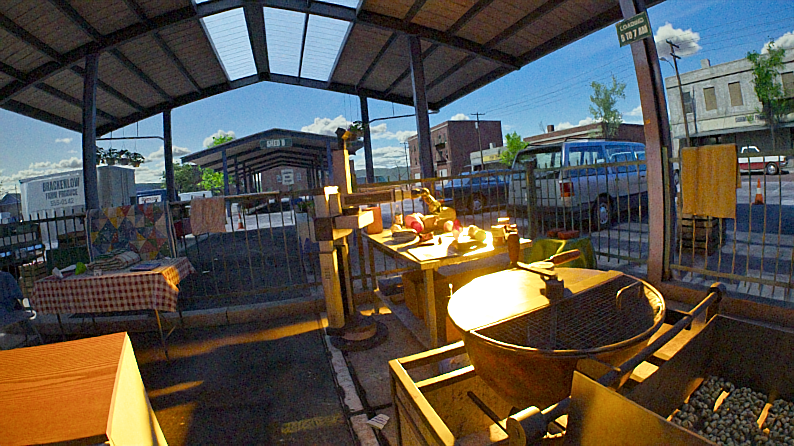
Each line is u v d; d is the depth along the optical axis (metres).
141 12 4.877
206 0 5.649
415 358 0.884
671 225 2.242
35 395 0.425
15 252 3.586
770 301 1.340
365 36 7.979
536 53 7.251
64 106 6.499
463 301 0.730
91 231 2.316
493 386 0.579
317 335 2.570
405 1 6.213
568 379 0.461
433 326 1.711
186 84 9.261
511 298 0.706
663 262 2.388
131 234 2.468
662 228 2.267
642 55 2.226
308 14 6.685
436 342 1.720
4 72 3.594
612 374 0.367
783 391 0.282
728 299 1.651
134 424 0.599
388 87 11.664
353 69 10.278
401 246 2.139
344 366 2.053
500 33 6.915
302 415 1.529
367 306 3.182
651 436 0.204
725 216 1.718
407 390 0.731
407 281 2.312
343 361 2.123
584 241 2.703
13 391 0.404
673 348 1.517
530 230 3.973
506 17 6.235
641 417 0.220
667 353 1.493
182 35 6.493
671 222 2.241
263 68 10.596
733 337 0.420
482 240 1.985
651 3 4.147
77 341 0.745
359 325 2.405
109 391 0.525
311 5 6.392
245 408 1.570
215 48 7.755
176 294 1.965
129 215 2.452
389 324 2.703
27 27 3.292
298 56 9.509
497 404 0.999
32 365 0.541
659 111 2.308
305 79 11.388
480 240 1.986
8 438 0.265
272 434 1.362
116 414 0.492
